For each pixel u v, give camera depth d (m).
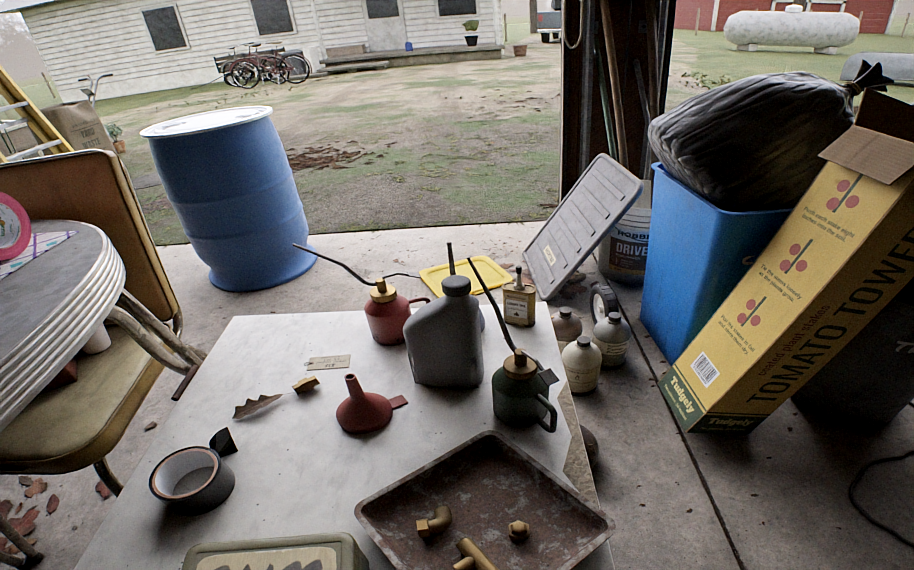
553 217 1.813
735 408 0.977
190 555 0.426
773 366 0.892
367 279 1.853
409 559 0.481
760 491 0.920
